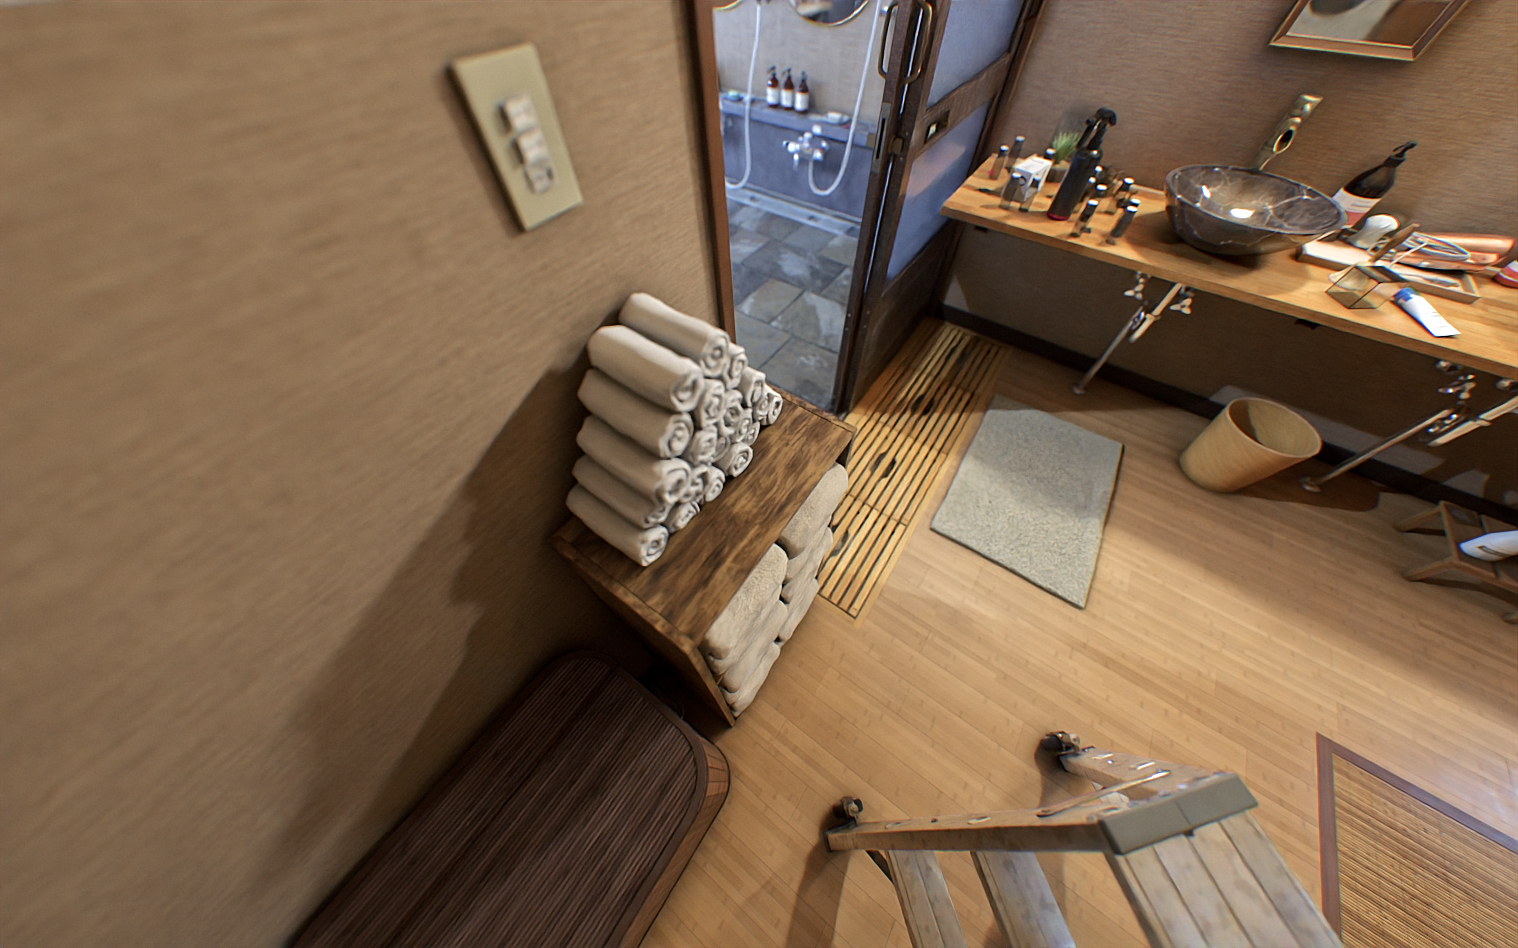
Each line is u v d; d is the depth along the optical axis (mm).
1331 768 1189
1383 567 1525
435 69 313
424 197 341
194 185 252
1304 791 1160
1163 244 1345
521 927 580
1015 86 1584
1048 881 1059
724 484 680
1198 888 511
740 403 607
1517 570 1357
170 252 256
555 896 597
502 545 576
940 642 1382
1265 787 1166
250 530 348
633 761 686
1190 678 1320
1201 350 1782
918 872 857
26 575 267
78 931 378
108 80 217
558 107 390
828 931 1011
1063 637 1390
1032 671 1332
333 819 555
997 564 1534
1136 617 1426
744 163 3200
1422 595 1467
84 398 255
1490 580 1369
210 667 368
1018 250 1924
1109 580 1499
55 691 300
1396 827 1117
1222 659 1351
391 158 315
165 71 229
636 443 537
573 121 406
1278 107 1289
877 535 1612
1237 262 1284
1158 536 1596
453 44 315
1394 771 1185
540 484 582
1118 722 1254
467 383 437
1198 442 1695
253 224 277
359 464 391
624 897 596
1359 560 1540
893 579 1503
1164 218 1441
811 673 1330
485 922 584
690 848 944
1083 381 1986
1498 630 1400
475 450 479
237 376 302
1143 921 500
